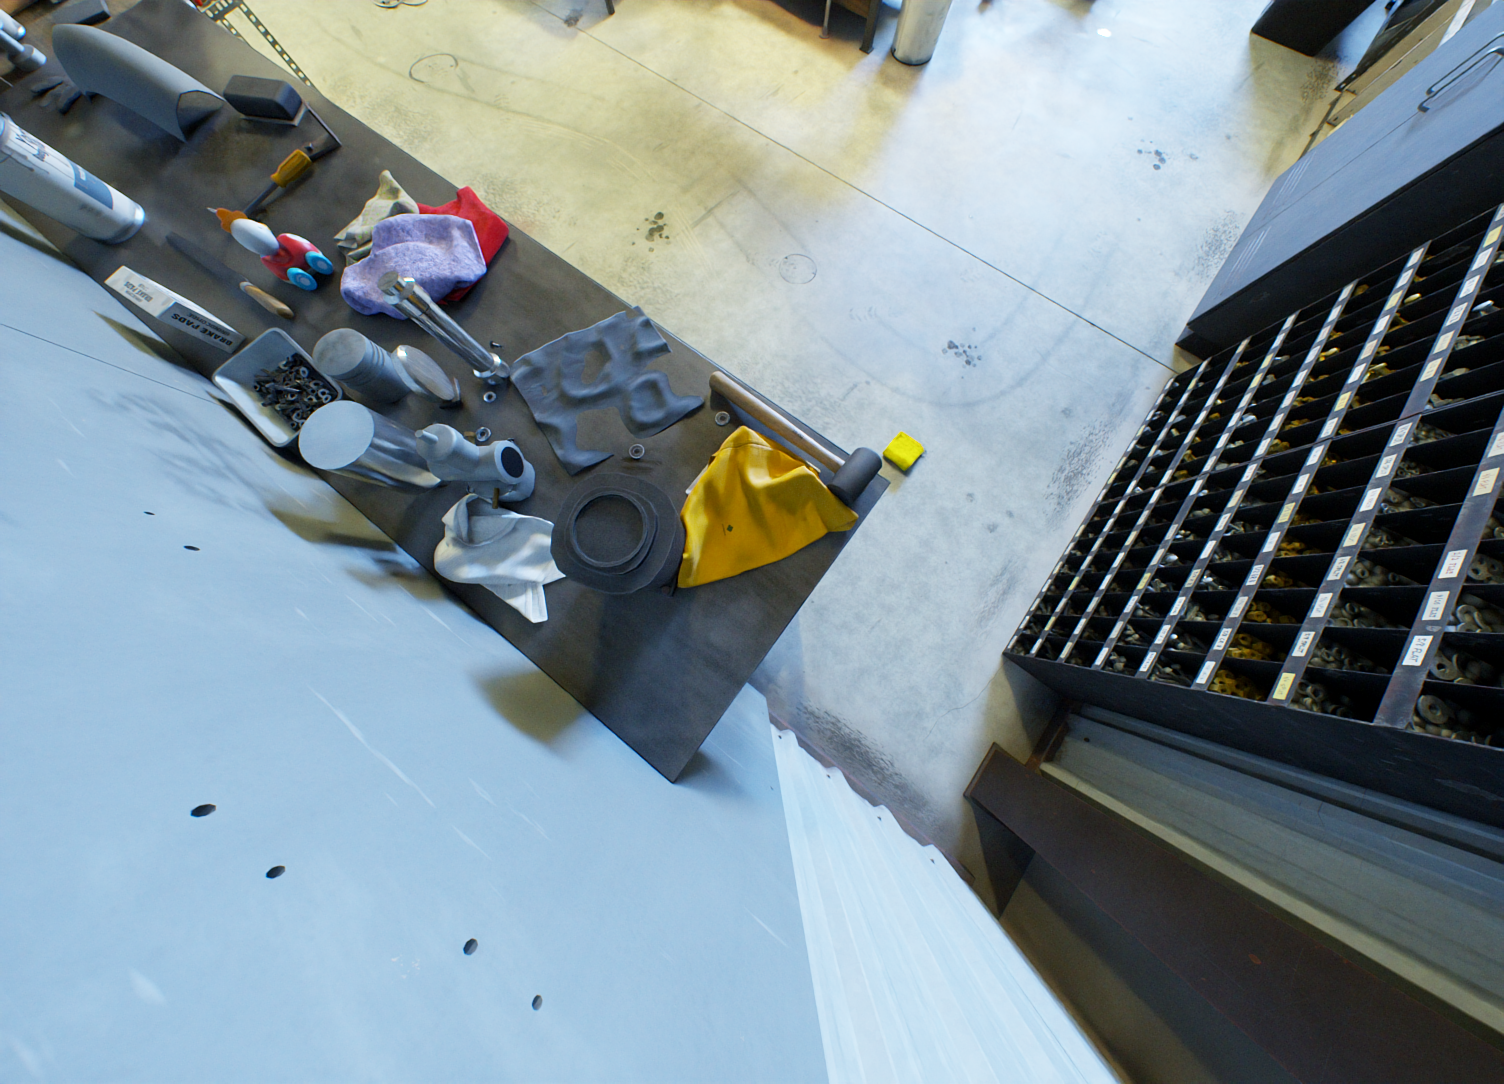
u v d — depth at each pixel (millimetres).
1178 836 855
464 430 554
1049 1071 534
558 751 376
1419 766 552
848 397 1572
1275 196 1572
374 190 641
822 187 1787
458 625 451
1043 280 1679
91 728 176
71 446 305
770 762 772
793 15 2013
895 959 550
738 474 516
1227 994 598
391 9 2041
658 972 253
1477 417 691
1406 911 594
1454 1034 449
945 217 1749
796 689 1349
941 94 1897
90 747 171
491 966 198
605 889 280
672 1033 227
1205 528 1026
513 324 588
